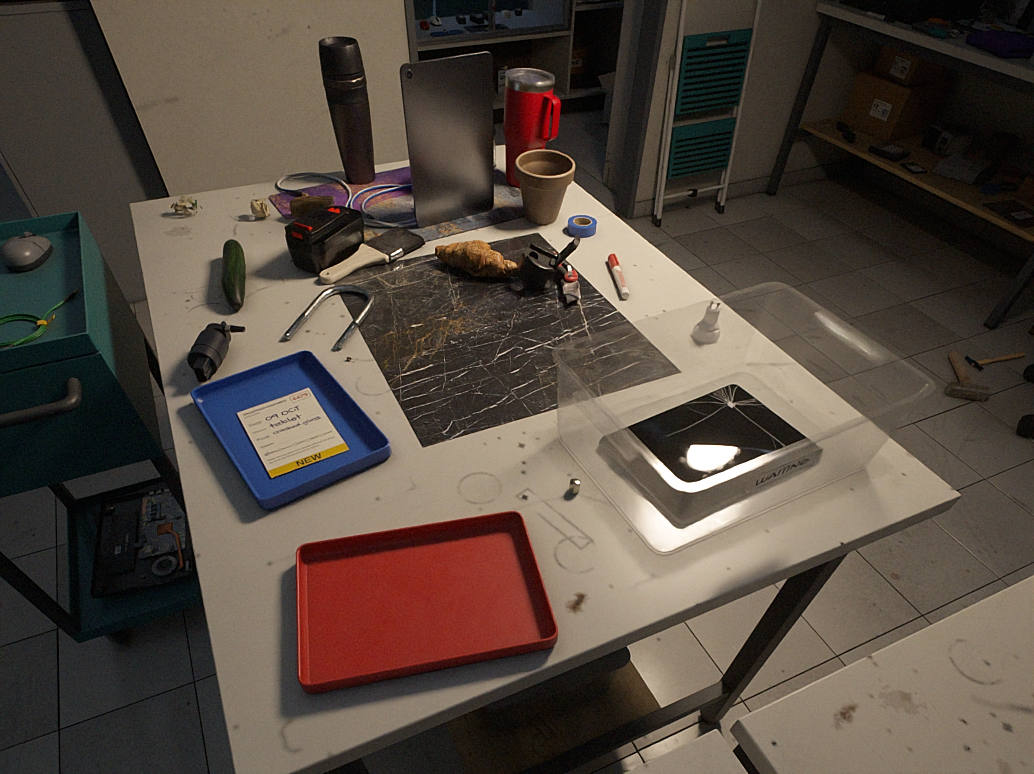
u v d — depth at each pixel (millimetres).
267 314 984
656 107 2652
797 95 2854
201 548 690
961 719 598
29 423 982
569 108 3883
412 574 668
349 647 612
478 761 1166
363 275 1062
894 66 2732
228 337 905
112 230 2264
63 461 1052
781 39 2663
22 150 2003
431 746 1369
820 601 1624
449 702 581
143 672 1470
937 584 1663
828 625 1579
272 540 699
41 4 1788
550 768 1153
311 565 674
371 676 577
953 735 588
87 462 1072
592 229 1154
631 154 2802
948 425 2073
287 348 928
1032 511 1834
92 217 2211
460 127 1078
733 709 1433
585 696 1251
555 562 685
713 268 2706
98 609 1437
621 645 644
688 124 2693
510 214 1211
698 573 678
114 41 1819
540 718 1220
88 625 1410
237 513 723
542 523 720
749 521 727
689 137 2716
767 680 1480
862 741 583
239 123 2087
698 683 1473
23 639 1522
